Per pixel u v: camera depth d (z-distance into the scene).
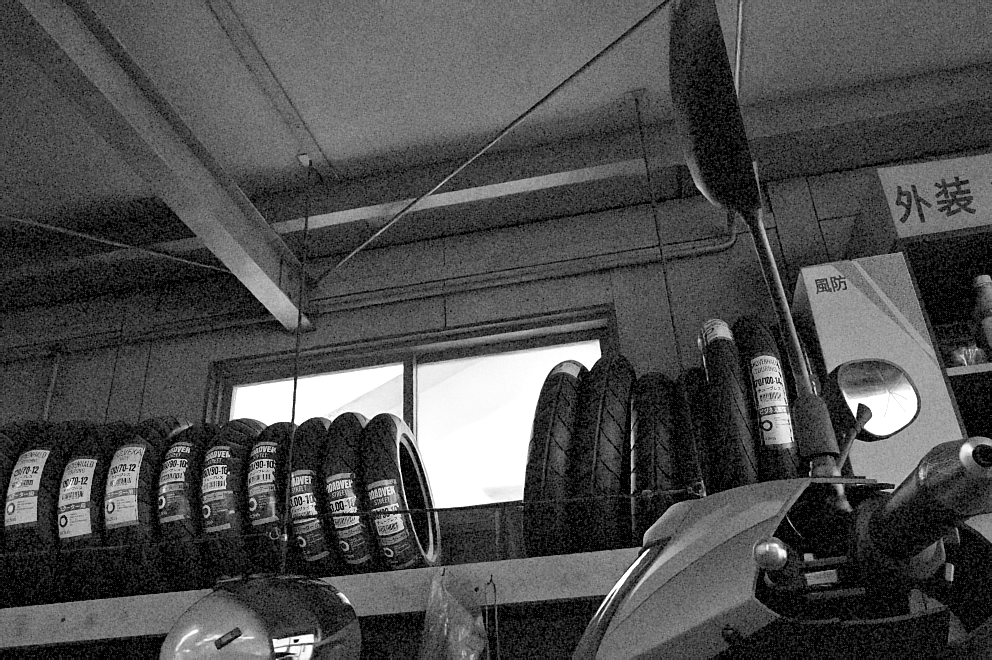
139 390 2.415
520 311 2.258
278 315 2.288
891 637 0.497
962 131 2.121
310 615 1.304
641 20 1.591
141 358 2.465
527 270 2.311
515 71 1.866
